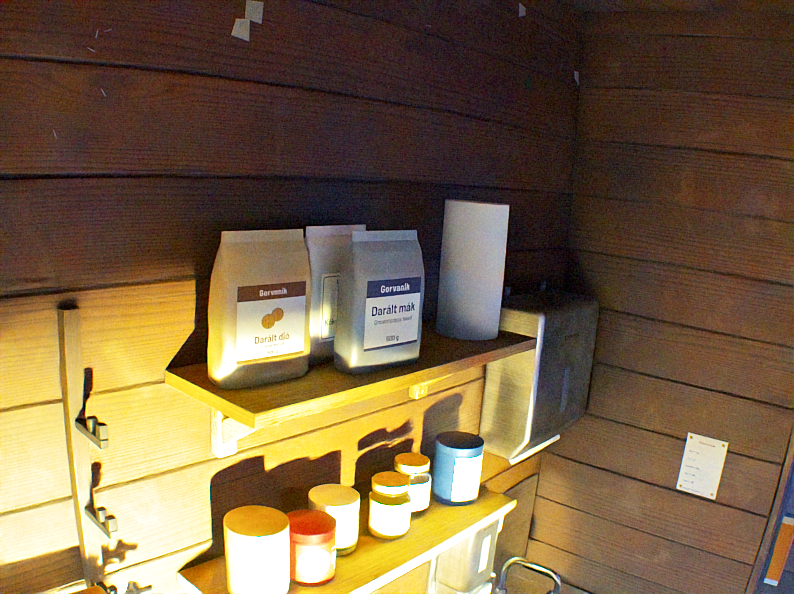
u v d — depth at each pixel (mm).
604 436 1646
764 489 1369
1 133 648
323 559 929
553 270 1636
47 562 761
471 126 1290
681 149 1450
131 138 777
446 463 1213
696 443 1480
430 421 1350
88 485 776
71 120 711
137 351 835
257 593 864
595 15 1545
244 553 853
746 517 1399
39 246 709
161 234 835
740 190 1365
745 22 1298
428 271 1263
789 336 1317
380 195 1131
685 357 1490
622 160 1550
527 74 1414
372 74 1067
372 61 1062
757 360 1371
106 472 820
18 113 658
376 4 1044
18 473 721
